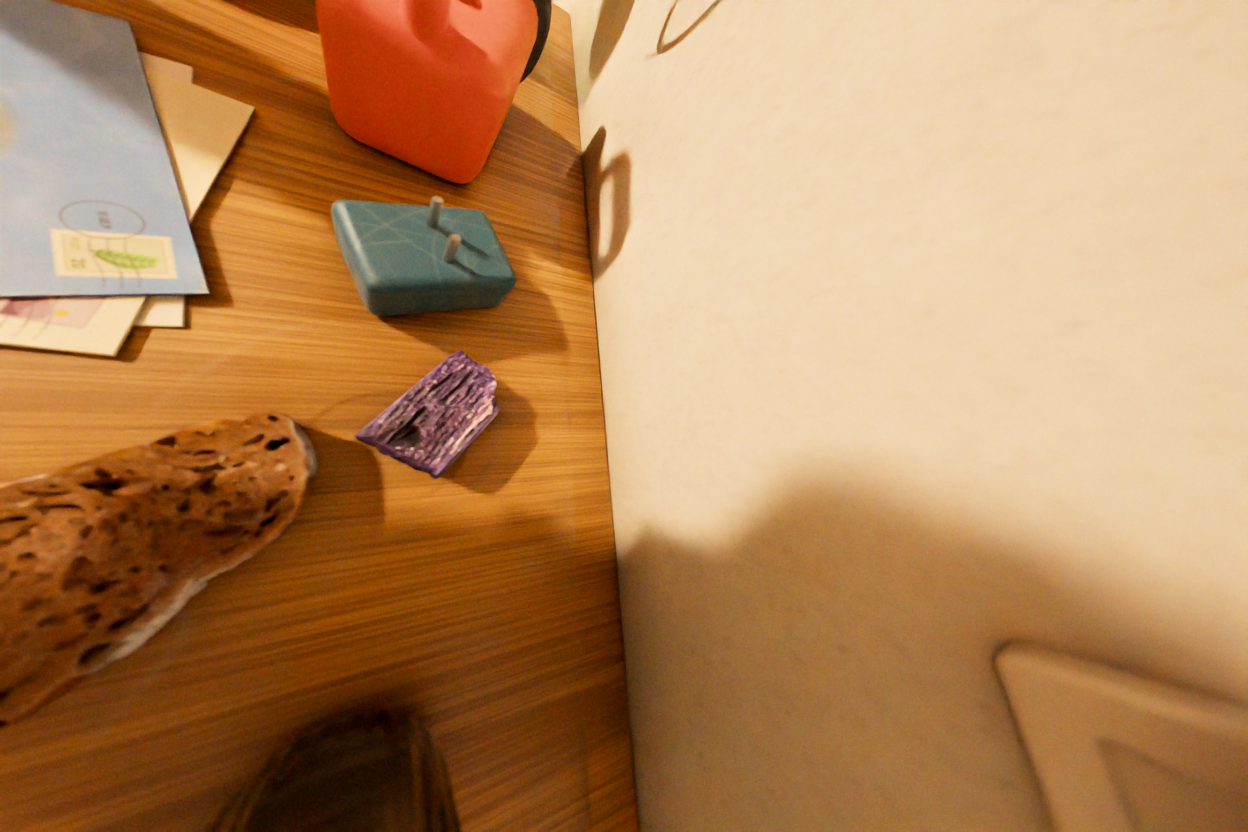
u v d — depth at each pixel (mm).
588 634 153
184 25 149
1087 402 61
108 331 109
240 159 144
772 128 120
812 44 111
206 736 96
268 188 146
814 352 101
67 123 118
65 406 102
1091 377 61
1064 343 64
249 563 110
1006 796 64
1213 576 51
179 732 94
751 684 108
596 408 191
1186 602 52
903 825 76
